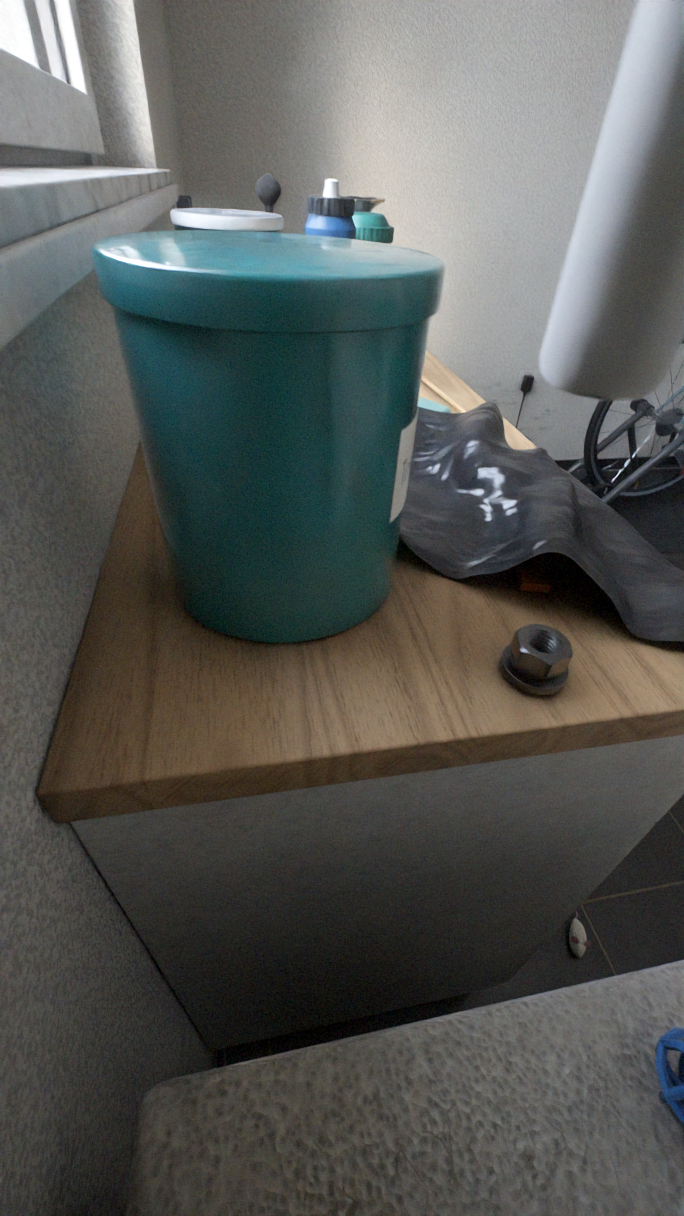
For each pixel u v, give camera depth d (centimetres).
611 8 147.2
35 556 27.1
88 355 39.9
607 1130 23.1
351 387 23.4
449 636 34.3
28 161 60.4
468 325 196.3
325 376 22.5
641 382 9.5
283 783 27.7
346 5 137.4
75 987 27.8
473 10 142.4
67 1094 25.7
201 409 23.4
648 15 7.2
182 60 138.4
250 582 29.4
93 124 80.7
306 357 21.8
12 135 48.4
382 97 150.4
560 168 169.5
